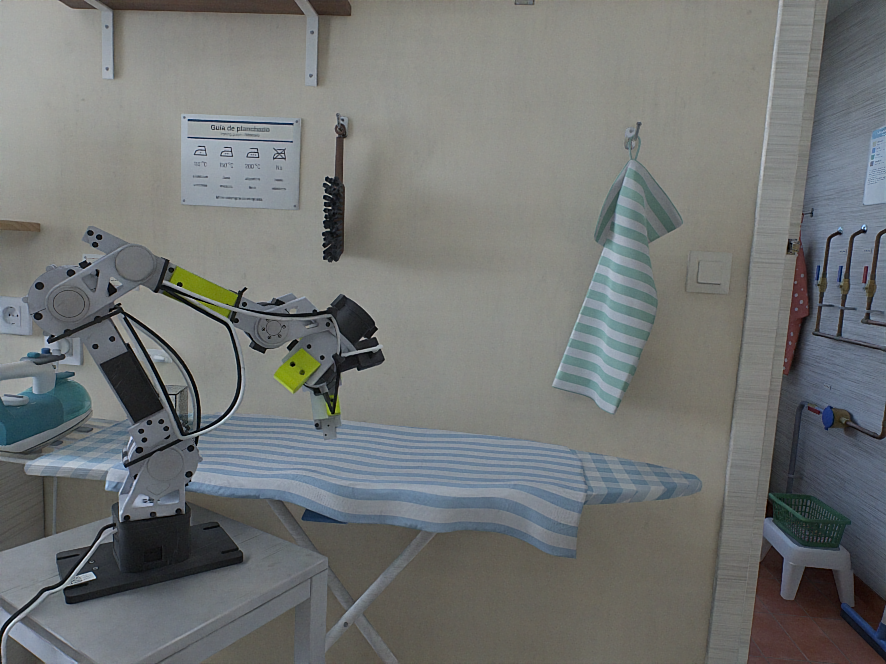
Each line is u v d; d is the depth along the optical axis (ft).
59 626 2.275
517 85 4.192
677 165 4.173
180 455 2.652
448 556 4.621
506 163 4.257
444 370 4.459
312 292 4.467
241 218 4.444
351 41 4.242
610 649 4.609
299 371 2.831
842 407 8.800
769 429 4.317
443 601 4.666
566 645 4.631
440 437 4.160
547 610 4.611
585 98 4.168
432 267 4.379
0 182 4.550
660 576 4.514
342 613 4.741
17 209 4.565
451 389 4.471
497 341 4.405
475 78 4.208
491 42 4.172
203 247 4.490
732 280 4.232
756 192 4.154
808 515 8.749
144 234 4.513
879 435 7.676
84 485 4.782
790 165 4.075
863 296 8.470
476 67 4.199
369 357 3.223
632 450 4.422
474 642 4.685
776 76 4.018
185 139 4.398
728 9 4.036
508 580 4.607
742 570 4.415
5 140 4.511
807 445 9.672
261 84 4.322
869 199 8.442
